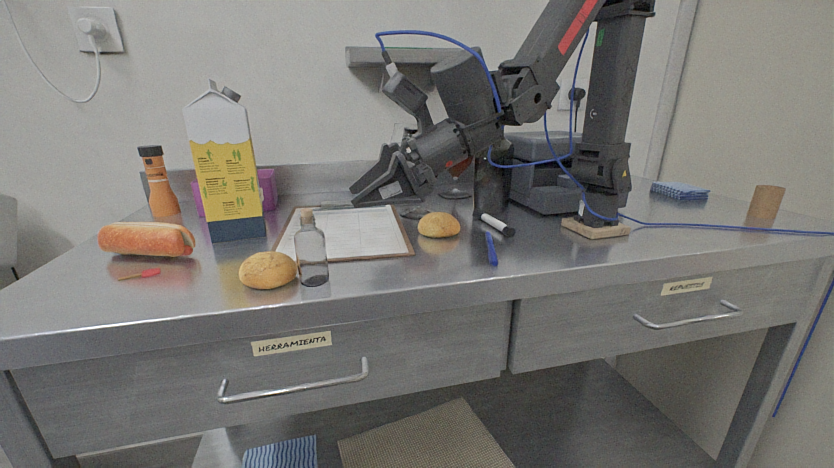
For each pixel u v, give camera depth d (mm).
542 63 446
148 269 528
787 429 913
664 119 1142
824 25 785
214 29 817
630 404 1115
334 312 455
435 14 907
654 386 1312
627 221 708
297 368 485
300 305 441
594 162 589
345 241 615
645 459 945
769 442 956
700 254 563
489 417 1077
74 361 415
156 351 433
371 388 524
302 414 1098
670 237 624
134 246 547
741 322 663
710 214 743
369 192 423
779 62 869
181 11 793
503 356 585
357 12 868
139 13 778
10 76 766
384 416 1086
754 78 923
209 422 483
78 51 777
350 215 757
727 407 1058
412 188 424
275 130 916
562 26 450
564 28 452
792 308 682
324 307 450
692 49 1075
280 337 464
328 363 493
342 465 942
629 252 566
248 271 463
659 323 567
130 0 768
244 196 622
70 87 795
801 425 883
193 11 798
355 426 1054
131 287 482
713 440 1108
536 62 441
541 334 562
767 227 664
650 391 1332
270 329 443
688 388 1178
